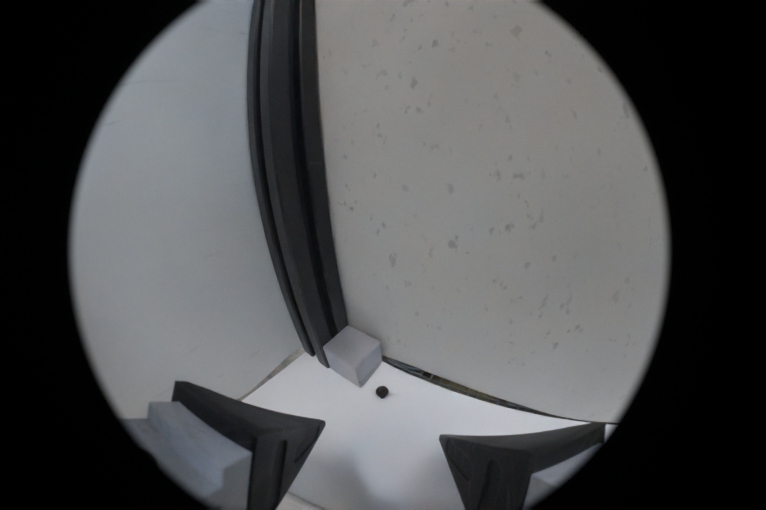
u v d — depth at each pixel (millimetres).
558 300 68
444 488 55
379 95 89
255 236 136
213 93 78
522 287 81
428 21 54
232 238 120
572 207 54
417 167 97
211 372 102
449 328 121
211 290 107
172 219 78
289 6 58
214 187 101
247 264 134
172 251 80
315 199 124
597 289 51
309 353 176
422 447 86
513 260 81
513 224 76
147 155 55
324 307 160
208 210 100
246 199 124
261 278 146
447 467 68
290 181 106
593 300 53
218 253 111
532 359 84
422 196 102
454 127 77
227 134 99
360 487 63
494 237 84
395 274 132
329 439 97
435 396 125
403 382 143
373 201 119
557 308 69
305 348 177
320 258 140
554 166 54
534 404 85
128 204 52
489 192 79
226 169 106
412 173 100
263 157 108
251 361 136
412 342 147
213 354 105
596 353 52
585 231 52
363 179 117
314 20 79
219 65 71
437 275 113
